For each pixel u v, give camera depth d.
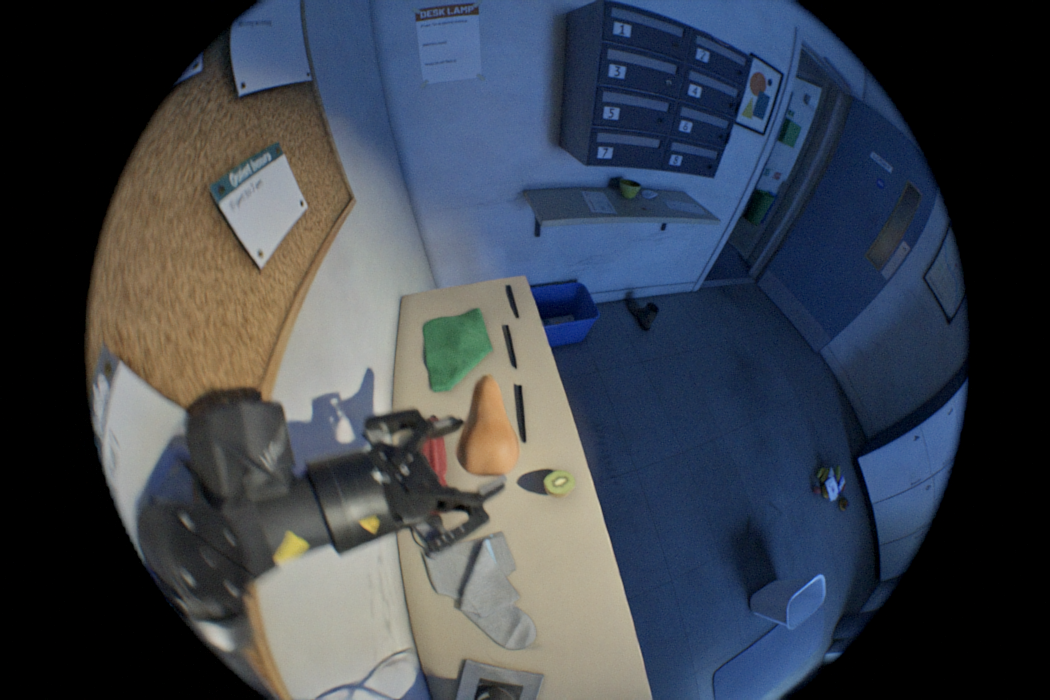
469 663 0.263
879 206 0.715
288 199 0.236
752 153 1.000
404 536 0.405
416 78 0.615
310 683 0.072
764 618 0.631
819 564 0.713
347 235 0.447
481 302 0.750
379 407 0.503
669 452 1.245
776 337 1.709
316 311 0.333
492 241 1.291
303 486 0.128
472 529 0.183
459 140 0.852
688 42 0.414
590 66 0.531
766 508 1.005
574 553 0.398
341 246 0.422
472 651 0.284
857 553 0.630
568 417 0.556
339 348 0.388
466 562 0.383
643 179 1.129
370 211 0.570
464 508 0.214
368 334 0.511
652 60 0.484
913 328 0.686
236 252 0.171
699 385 1.473
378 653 0.196
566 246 1.412
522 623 0.318
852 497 0.890
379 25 0.408
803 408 1.335
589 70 0.544
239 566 0.057
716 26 0.452
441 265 1.338
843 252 1.151
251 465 0.096
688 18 0.452
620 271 1.656
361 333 0.479
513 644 0.293
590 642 0.295
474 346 0.635
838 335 1.420
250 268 0.194
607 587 0.357
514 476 0.484
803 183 1.298
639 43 0.437
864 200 0.821
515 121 0.832
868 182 0.723
